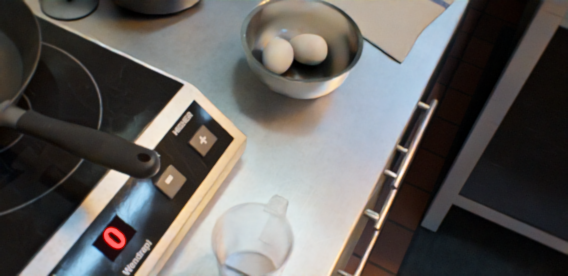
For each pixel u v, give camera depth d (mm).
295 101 835
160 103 688
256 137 791
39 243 572
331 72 862
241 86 842
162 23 902
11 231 577
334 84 794
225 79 847
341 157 784
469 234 1773
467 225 1790
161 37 884
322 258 695
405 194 1843
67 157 633
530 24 1150
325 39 882
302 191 747
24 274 557
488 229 1789
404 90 867
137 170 533
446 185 1583
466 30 2324
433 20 962
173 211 656
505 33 2326
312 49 843
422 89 872
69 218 594
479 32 2324
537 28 1148
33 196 602
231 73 855
